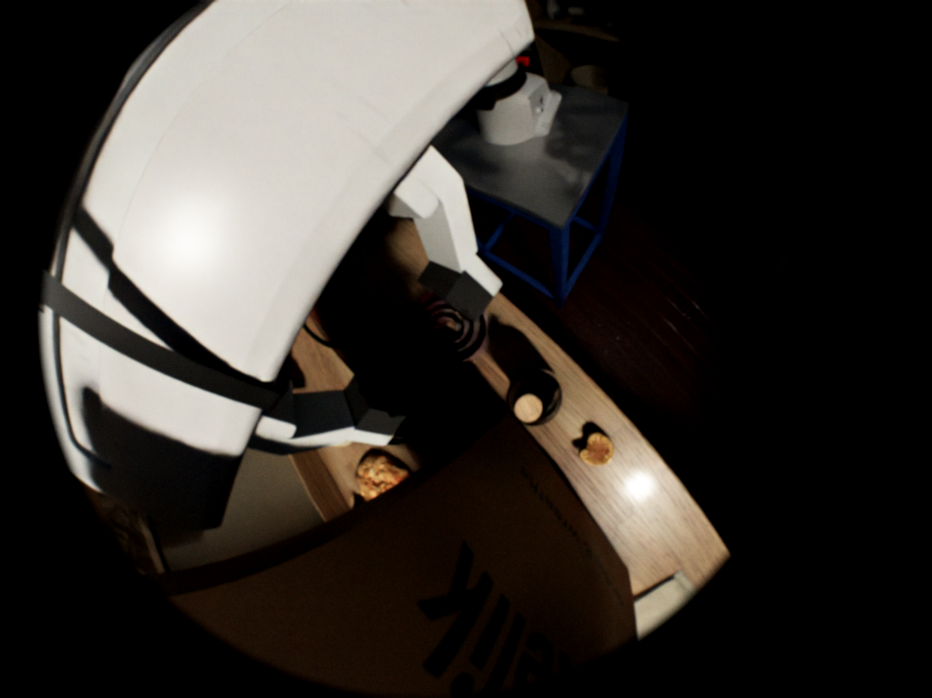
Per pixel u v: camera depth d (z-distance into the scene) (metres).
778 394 0.321
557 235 0.389
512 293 1.119
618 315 0.860
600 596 0.063
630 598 0.074
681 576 0.070
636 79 0.464
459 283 0.064
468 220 0.057
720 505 0.380
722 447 0.475
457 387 0.251
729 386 0.519
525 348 0.223
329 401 0.074
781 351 0.343
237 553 0.146
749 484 0.307
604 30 0.383
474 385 0.242
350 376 0.329
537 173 0.378
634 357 0.799
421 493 0.074
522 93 0.309
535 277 1.074
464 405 0.243
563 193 0.351
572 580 0.071
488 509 0.090
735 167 0.353
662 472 0.132
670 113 0.467
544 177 0.371
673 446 0.624
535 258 1.085
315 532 0.098
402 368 0.288
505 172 0.411
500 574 0.062
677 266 0.728
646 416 0.725
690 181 0.667
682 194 0.710
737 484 0.357
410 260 0.308
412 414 0.251
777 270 0.336
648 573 0.097
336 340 0.303
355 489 0.296
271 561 0.058
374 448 0.290
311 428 0.062
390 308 0.311
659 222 0.782
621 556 0.123
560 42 0.682
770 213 0.281
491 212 1.234
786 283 0.335
